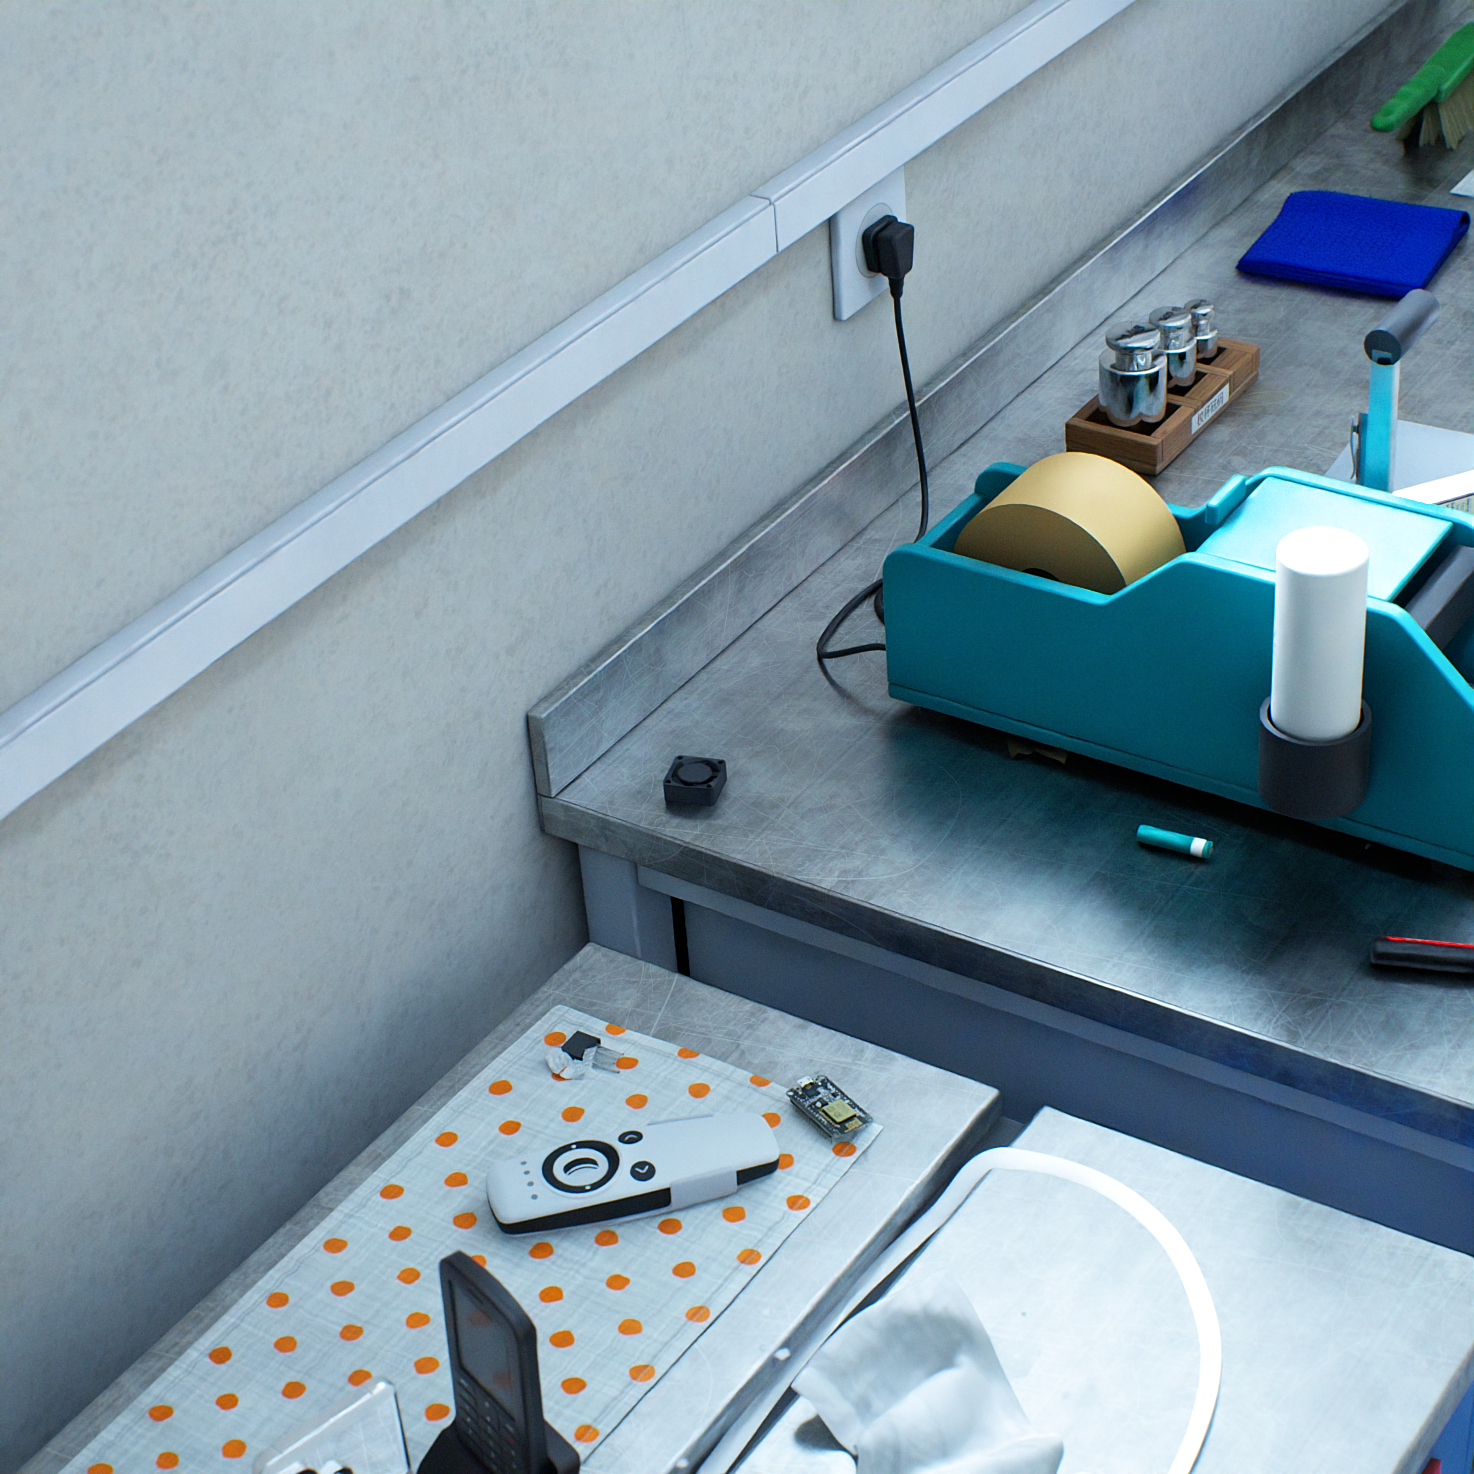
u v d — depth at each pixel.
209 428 1.522
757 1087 1.681
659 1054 1.710
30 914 1.504
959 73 2.034
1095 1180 1.599
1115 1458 1.439
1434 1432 1.458
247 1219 1.728
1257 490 1.782
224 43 1.453
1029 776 1.842
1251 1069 1.643
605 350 1.764
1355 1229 1.556
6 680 1.446
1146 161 2.356
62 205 1.391
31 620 1.450
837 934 1.812
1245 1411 1.457
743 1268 1.563
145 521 1.500
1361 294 2.347
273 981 1.690
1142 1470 1.431
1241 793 1.785
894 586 1.856
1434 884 1.726
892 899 1.750
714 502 1.950
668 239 1.824
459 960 1.843
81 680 1.468
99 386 1.446
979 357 2.174
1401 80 2.698
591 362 1.755
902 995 1.863
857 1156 1.629
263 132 1.495
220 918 1.635
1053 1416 1.465
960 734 1.884
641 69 1.753
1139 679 1.785
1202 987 1.665
